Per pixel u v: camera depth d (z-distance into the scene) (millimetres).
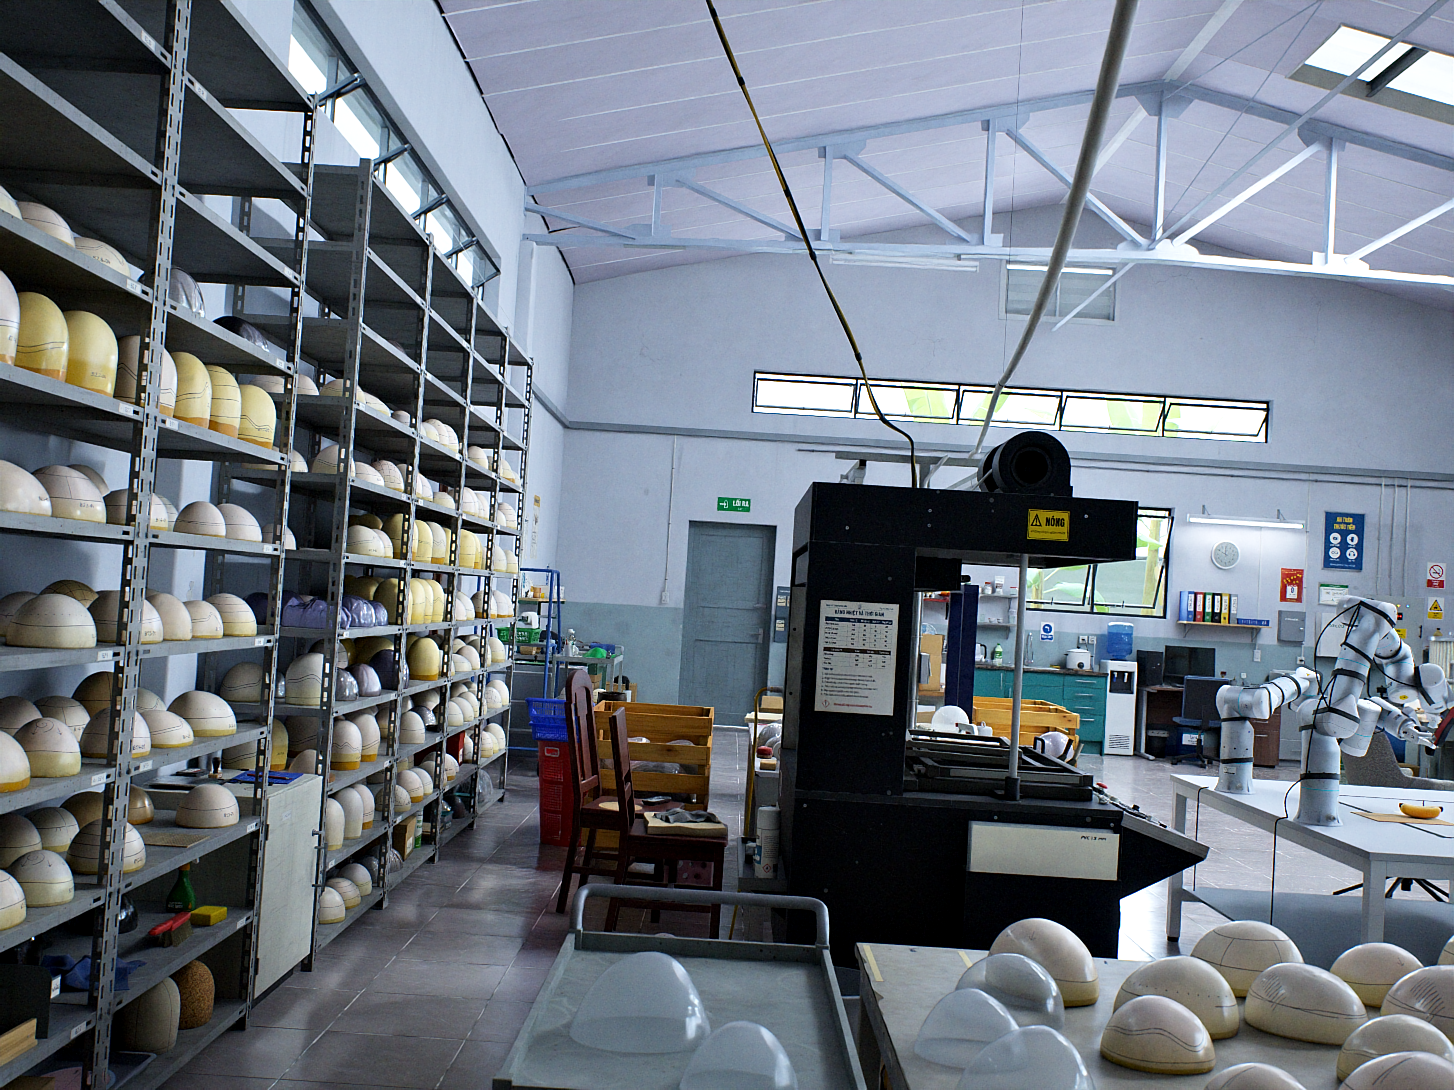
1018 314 15130
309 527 5881
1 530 3216
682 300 15108
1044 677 14378
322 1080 3780
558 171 11347
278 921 4406
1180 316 15050
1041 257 11526
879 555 3757
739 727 15099
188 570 4616
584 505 15024
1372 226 13335
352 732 5334
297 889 4586
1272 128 11880
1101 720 14354
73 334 2980
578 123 10349
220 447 4083
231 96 4275
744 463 15027
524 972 4965
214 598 4004
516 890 6299
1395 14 9596
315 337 5307
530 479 12830
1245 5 10050
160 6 3620
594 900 6193
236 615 3991
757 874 3812
